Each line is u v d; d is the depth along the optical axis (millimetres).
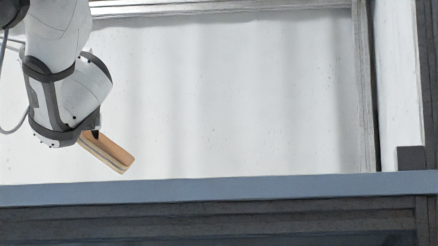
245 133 2763
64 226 1401
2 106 2829
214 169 2730
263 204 1375
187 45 2829
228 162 2743
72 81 1781
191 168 2741
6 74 2857
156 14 2826
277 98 2765
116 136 2771
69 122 1759
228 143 2756
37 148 2790
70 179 2749
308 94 2776
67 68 1642
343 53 2789
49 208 1398
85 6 1573
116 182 1390
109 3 2819
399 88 2150
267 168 2724
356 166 2712
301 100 2773
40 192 1395
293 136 2740
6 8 1450
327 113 2738
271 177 1373
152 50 2837
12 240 1391
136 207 1388
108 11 2813
